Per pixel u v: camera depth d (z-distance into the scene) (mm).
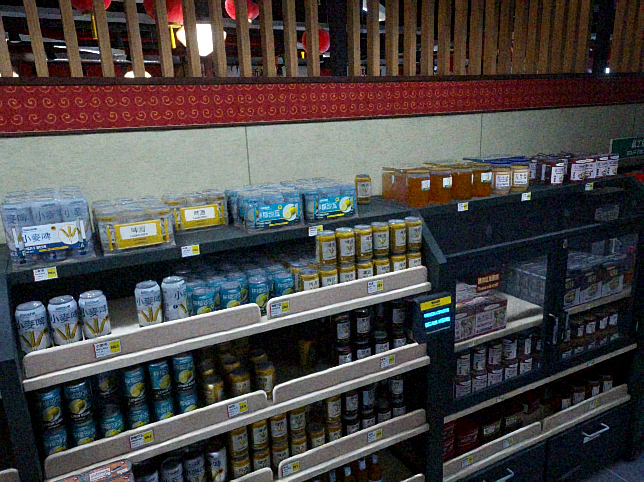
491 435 2189
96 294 1314
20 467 1225
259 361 1669
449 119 2322
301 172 2025
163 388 1424
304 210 1679
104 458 1367
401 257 1732
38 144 1580
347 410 1773
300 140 1993
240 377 1557
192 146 1801
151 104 1707
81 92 1604
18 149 1559
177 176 1798
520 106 2513
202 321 1415
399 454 2203
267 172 1956
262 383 1594
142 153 1727
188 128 1777
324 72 10591
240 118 1860
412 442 2270
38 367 1240
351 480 1856
